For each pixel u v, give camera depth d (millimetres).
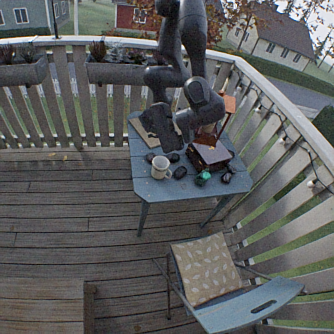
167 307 1088
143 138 1028
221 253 910
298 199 809
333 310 546
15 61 950
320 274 645
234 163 1050
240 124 1285
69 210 1404
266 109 1016
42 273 1067
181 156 1007
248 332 1023
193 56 633
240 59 1300
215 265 859
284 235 885
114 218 1440
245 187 946
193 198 851
